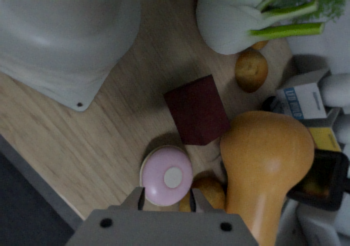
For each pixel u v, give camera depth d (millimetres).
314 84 342
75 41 143
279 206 256
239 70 335
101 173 224
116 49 163
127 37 168
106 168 227
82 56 149
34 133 194
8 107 184
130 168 242
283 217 434
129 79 246
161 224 101
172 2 283
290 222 446
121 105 239
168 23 278
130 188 240
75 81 176
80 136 214
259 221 250
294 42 430
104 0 107
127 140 241
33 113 194
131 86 247
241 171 248
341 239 511
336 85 331
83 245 83
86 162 216
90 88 217
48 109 200
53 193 930
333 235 404
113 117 234
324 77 386
